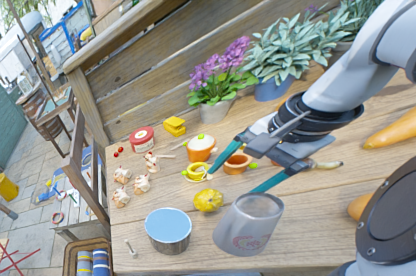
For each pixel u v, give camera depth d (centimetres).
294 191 36.8
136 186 56.3
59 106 183.4
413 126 30.1
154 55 63.4
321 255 29.8
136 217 53.8
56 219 131.4
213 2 52.0
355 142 35.9
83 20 413.8
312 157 38.4
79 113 96.3
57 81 457.2
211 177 46.6
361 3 37.8
